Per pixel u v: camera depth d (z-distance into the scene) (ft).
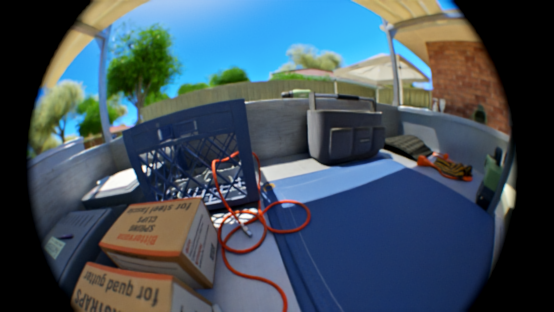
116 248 0.334
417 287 0.263
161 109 10.740
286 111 2.149
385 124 2.741
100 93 1.068
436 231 0.474
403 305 0.228
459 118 0.994
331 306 0.380
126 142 0.733
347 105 2.338
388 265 0.467
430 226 0.539
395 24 1.416
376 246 0.608
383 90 13.532
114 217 0.622
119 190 0.911
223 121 0.926
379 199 0.989
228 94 12.070
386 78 11.735
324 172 1.592
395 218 0.750
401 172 1.316
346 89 14.394
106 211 0.573
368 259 0.551
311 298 0.443
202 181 1.628
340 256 0.624
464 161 1.047
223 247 0.795
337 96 1.782
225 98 12.153
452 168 1.022
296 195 1.238
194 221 0.607
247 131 0.998
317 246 0.722
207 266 0.576
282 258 0.707
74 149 0.708
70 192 0.519
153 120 0.765
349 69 9.881
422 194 0.864
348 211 0.947
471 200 0.450
